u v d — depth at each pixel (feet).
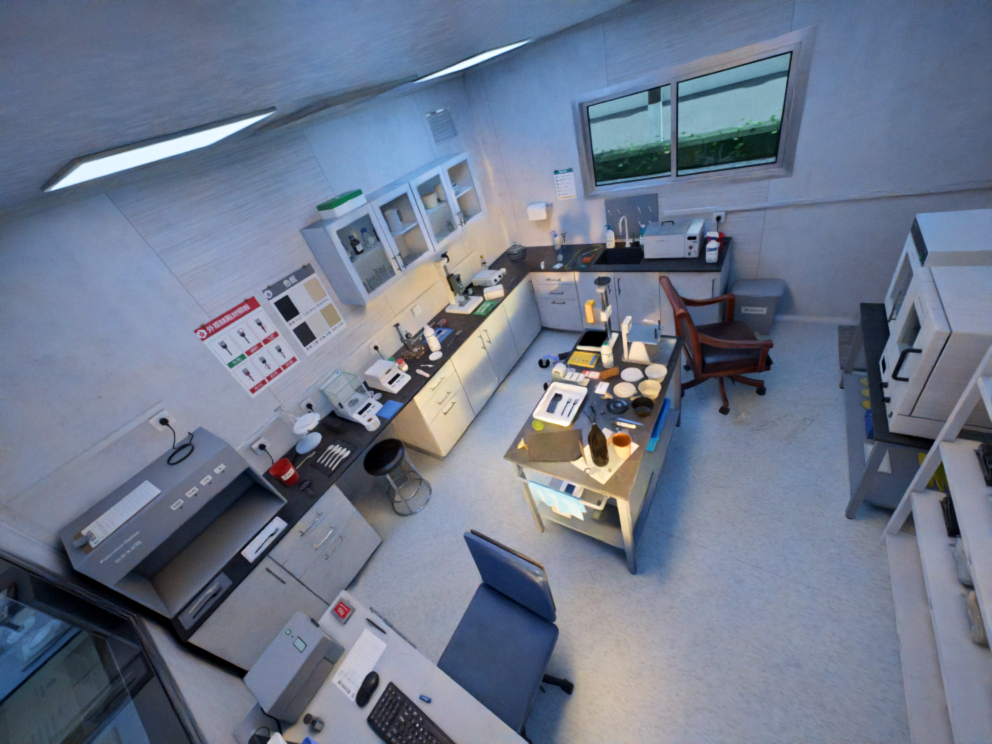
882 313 7.879
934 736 4.861
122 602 6.296
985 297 5.044
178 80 1.994
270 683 4.982
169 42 1.457
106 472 6.663
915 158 8.475
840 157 9.062
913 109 8.074
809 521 7.392
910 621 5.695
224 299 7.753
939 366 5.070
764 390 9.807
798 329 11.374
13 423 5.775
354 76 4.220
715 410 9.960
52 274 5.895
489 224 14.512
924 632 5.571
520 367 13.741
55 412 6.097
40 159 2.776
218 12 1.345
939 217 6.643
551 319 14.348
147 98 2.132
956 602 4.833
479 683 5.609
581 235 13.738
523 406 12.111
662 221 11.590
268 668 5.133
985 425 5.219
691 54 9.303
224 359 7.876
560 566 8.017
